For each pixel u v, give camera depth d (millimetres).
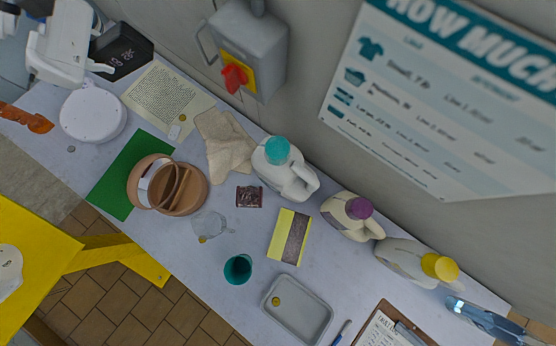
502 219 398
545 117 220
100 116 785
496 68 210
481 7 190
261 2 315
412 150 379
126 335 1488
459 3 189
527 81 205
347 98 373
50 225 752
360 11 243
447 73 240
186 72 867
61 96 850
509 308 716
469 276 734
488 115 250
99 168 795
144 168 598
